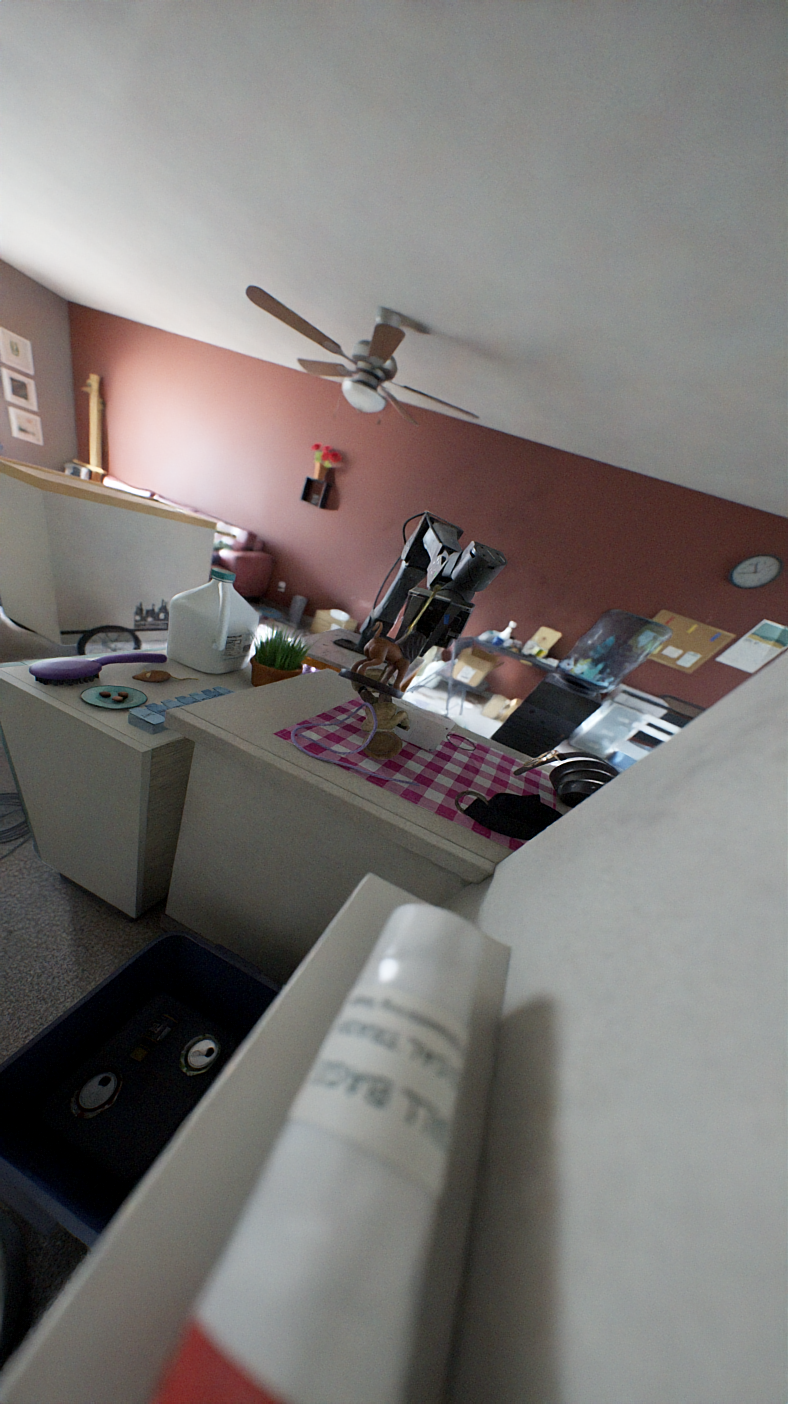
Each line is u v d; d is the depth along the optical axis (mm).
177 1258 128
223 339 3023
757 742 213
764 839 166
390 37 855
